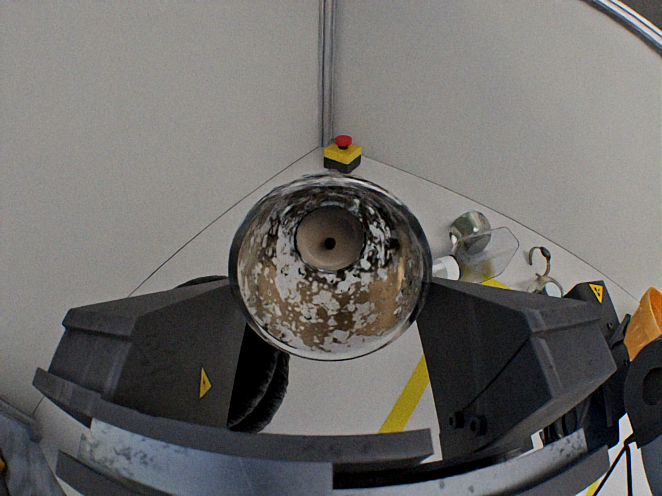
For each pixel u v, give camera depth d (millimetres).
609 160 359
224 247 528
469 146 565
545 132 433
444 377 92
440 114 555
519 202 571
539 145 460
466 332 78
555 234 552
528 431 58
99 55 208
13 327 219
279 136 623
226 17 337
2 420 625
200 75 374
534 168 498
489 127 507
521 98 422
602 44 211
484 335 67
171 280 474
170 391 60
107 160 312
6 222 182
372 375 382
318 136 752
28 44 90
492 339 63
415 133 622
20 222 207
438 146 611
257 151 588
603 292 157
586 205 457
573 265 521
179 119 389
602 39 203
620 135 307
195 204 509
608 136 332
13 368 215
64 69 171
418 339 418
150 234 444
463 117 528
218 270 492
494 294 74
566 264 522
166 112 361
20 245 216
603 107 304
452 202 635
